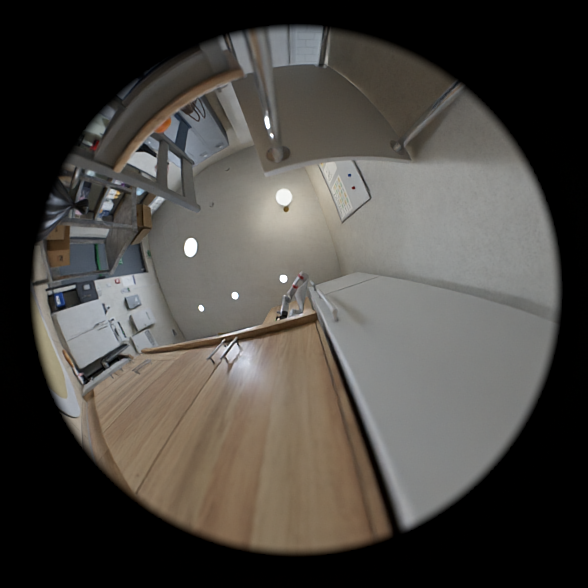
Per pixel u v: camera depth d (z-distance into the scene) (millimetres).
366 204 728
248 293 2028
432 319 214
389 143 226
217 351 532
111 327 637
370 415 112
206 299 2060
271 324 601
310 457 94
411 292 382
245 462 88
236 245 1834
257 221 1745
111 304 790
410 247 510
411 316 269
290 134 242
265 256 1883
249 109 186
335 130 231
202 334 2265
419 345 178
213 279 1967
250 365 382
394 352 200
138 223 477
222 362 429
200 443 108
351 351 261
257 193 1624
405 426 71
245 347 515
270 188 1607
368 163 482
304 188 1611
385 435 75
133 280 1310
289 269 1934
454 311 183
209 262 1892
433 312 231
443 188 195
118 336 711
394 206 497
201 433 133
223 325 2190
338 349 288
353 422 134
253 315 2126
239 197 1630
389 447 58
